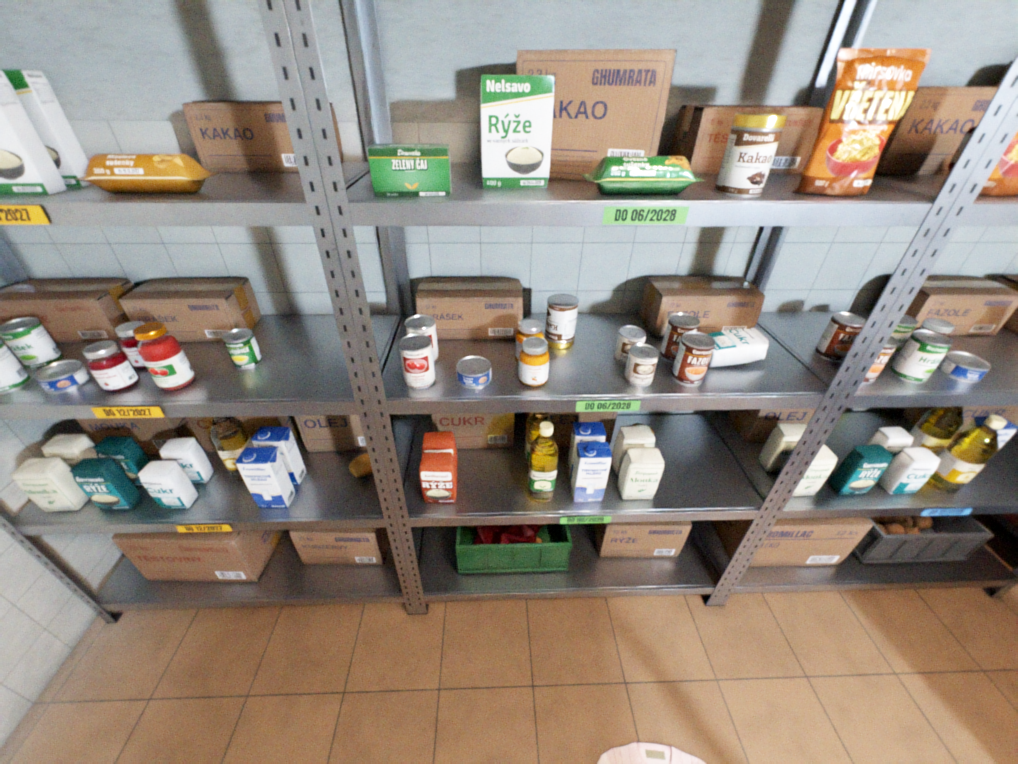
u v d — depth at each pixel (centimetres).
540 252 124.7
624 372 107.1
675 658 142.1
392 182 74.1
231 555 140.0
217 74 98.0
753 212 74.9
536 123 75.9
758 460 141.5
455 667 139.4
